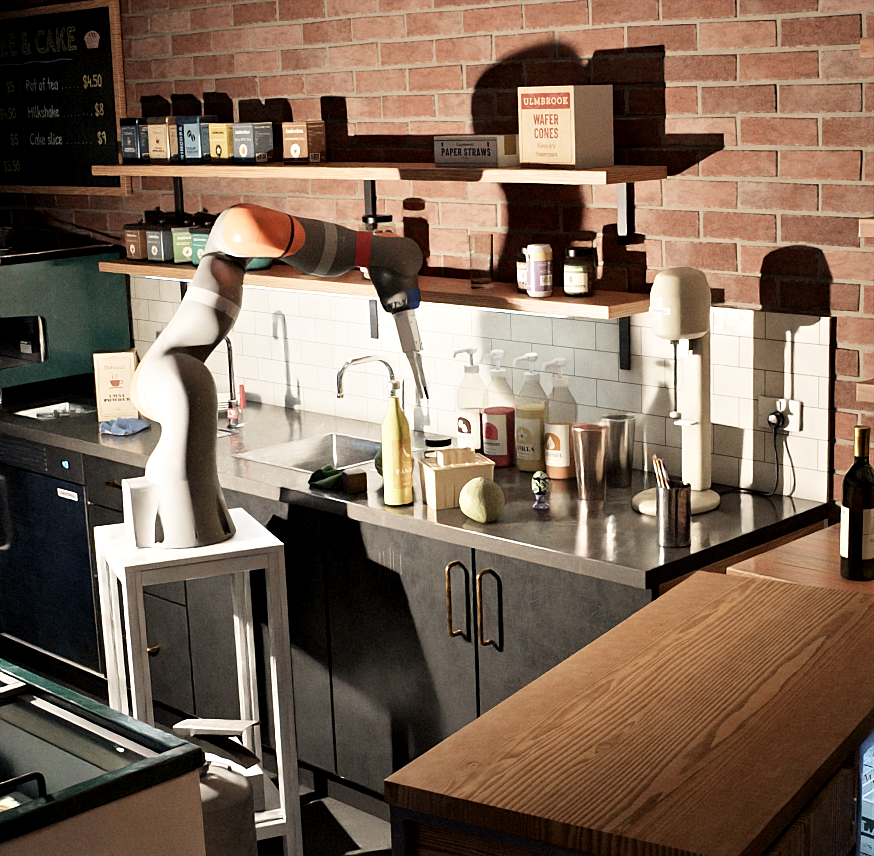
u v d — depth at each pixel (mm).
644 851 1917
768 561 3231
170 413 3695
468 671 3735
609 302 3866
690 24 3789
